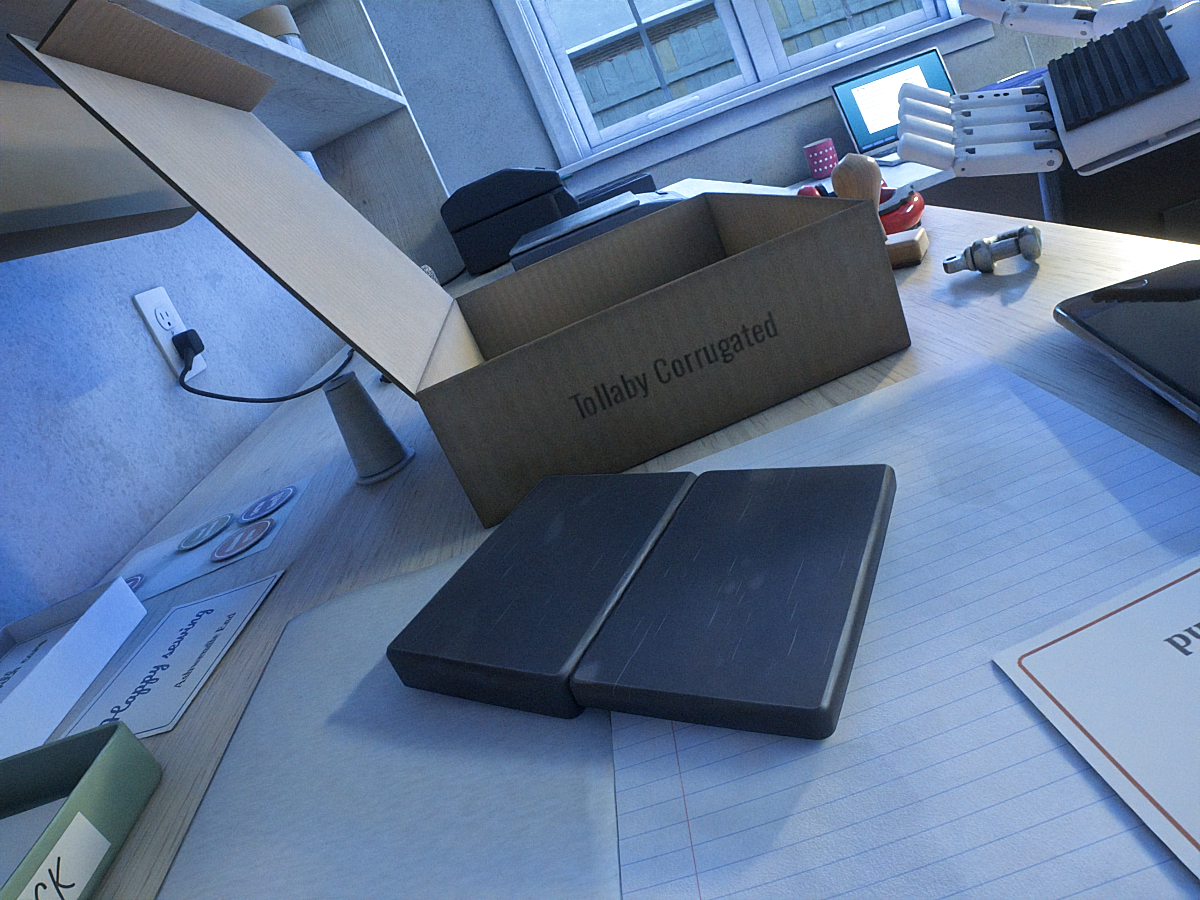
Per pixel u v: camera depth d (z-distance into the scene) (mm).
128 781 232
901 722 155
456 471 330
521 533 273
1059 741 133
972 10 420
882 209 490
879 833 133
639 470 335
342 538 408
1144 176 1065
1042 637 157
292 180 445
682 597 209
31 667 366
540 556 254
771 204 436
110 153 453
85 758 250
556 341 316
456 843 174
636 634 201
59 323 642
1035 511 198
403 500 425
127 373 719
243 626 347
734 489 253
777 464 287
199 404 833
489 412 323
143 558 546
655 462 336
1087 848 113
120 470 657
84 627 369
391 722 230
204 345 890
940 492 226
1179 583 152
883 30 1936
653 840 154
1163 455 194
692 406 333
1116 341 226
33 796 257
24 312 600
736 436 327
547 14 1921
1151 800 114
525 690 202
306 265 335
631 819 162
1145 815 112
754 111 1956
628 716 194
